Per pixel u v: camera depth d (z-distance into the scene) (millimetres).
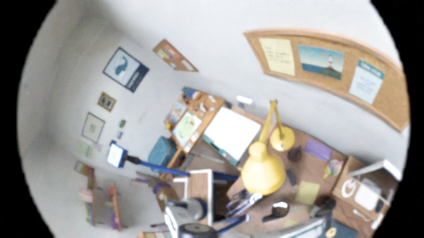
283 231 203
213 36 446
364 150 245
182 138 1320
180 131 1401
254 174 280
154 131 1899
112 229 690
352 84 163
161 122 1921
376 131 140
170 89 1809
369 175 109
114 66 1169
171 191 1878
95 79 1053
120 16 592
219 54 563
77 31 535
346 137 339
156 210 1584
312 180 467
